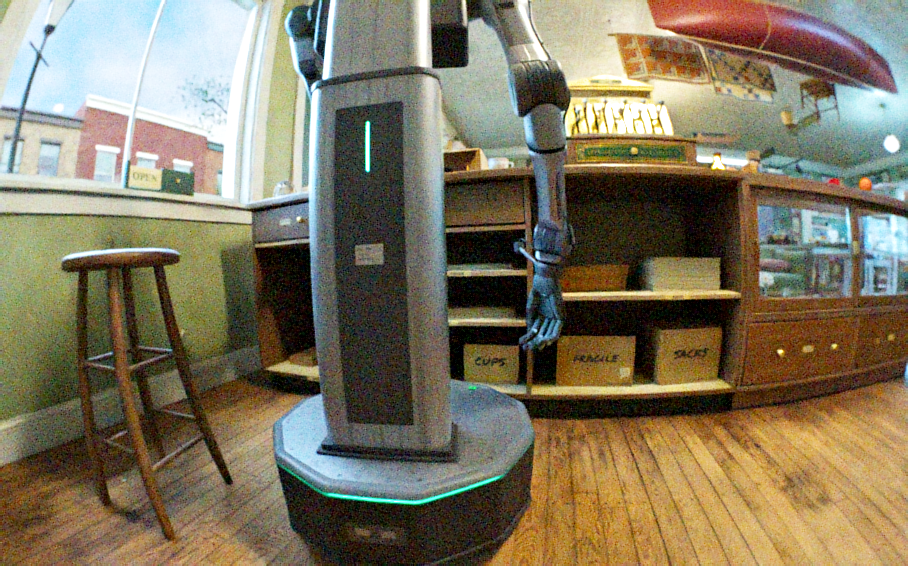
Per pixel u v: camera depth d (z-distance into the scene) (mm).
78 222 890
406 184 550
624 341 1205
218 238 1673
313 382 1573
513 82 546
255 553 560
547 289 775
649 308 1615
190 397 747
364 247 561
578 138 1172
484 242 1831
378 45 550
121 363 539
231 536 596
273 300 1687
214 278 1652
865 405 653
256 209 1514
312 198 571
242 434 1122
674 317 1388
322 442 601
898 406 494
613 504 708
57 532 355
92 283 970
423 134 544
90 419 554
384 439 587
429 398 575
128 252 547
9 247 585
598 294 1186
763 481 595
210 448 774
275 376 1641
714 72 2437
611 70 3786
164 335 1332
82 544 372
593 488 791
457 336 1699
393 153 546
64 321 835
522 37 593
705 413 1077
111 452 800
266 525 662
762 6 1366
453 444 620
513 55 585
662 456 872
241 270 1848
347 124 548
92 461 540
